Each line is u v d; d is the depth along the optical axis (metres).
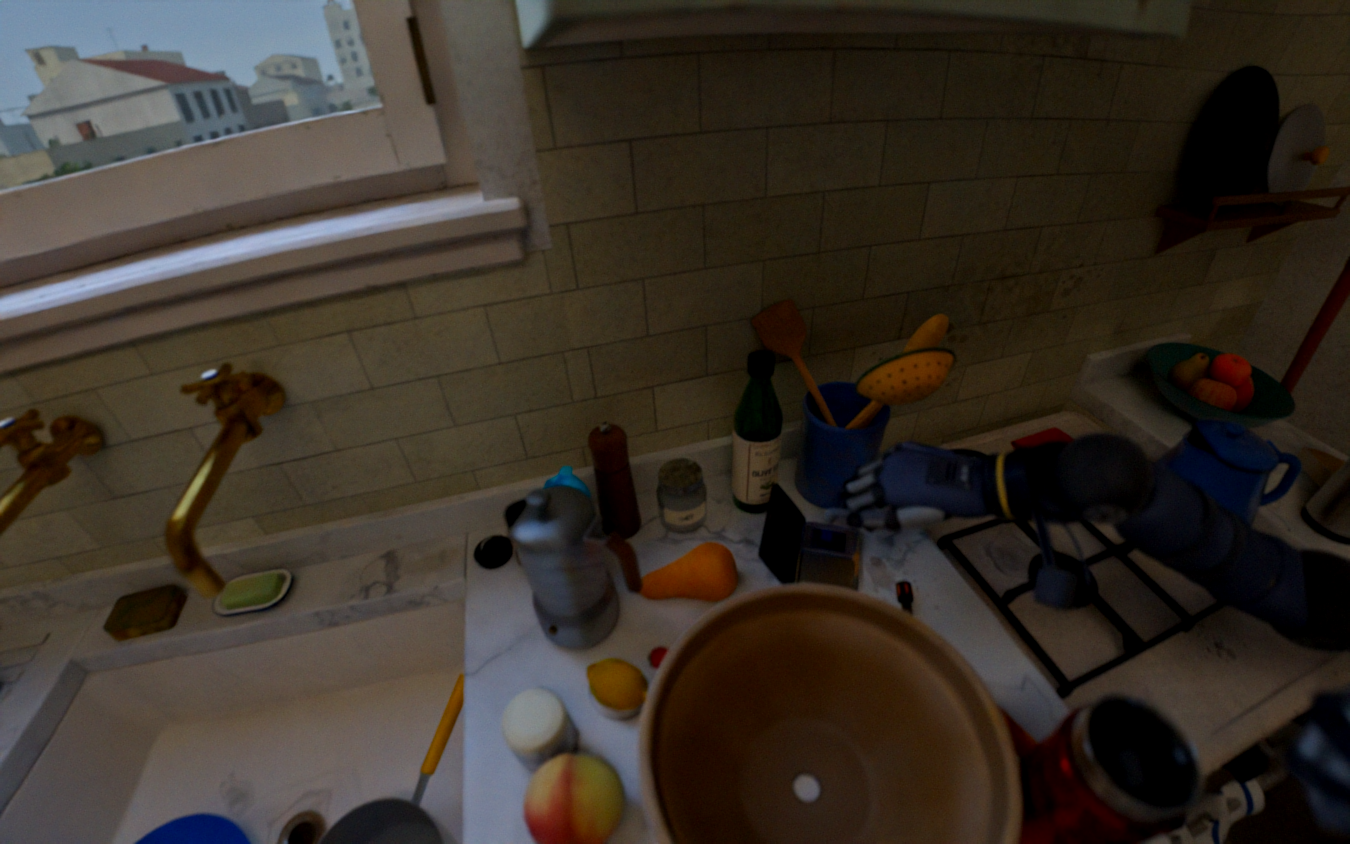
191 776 0.629
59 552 0.586
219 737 0.676
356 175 0.510
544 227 0.537
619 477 0.635
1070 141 0.622
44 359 0.449
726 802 0.419
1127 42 0.555
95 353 0.472
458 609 0.690
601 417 0.691
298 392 0.563
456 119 0.539
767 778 0.445
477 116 0.461
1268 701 0.467
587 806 0.385
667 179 0.536
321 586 0.658
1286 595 0.360
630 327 0.626
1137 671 0.525
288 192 0.532
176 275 0.437
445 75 0.511
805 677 0.489
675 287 0.611
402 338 0.561
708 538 0.690
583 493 0.523
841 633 0.476
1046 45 0.538
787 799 0.429
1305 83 0.656
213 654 0.627
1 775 0.463
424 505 0.688
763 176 0.559
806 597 0.474
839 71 0.511
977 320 0.765
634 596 0.625
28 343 0.436
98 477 0.547
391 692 0.736
